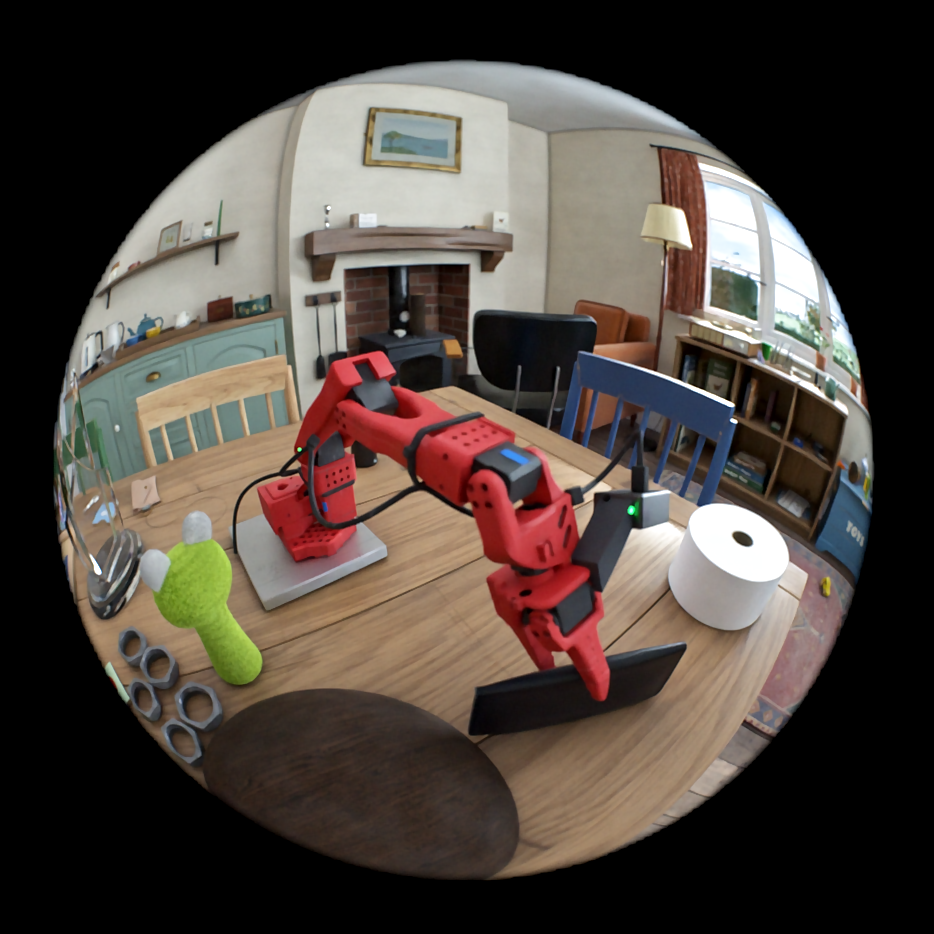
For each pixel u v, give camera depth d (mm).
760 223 1537
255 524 472
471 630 371
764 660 292
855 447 1338
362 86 1220
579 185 2486
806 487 1777
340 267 1846
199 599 235
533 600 225
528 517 236
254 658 296
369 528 507
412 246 1873
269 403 840
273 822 123
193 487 573
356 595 405
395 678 318
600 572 234
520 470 226
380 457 674
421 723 241
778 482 1957
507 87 1445
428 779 187
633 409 2599
